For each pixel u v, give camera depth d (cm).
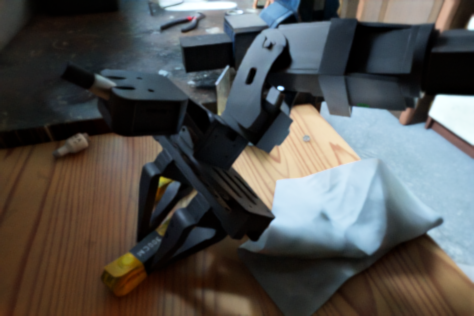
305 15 46.8
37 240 31.6
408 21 160.6
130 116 17.7
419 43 18.0
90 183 38.1
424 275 28.0
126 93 17.6
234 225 21.7
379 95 22.0
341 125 179.2
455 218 125.2
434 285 27.3
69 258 29.9
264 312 25.7
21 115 46.1
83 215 34.1
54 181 38.4
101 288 27.5
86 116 45.7
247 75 23.7
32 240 31.6
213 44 49.4
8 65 61.1
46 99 50.0
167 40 71.6
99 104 19.7
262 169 39.7
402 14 163.7
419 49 17.9
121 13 90.9
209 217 24.2
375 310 25.7
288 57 22.7
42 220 33.6
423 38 18.0
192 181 25.4
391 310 25.7
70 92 51.8
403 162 152.8
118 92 17.4
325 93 23.5
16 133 43.4
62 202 35.6
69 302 26.5
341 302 26.2
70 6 88.5
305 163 40.5
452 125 155.6
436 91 18.2
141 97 17.7
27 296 27.0
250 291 27.1
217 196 24.3
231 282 27.8
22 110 47.3
